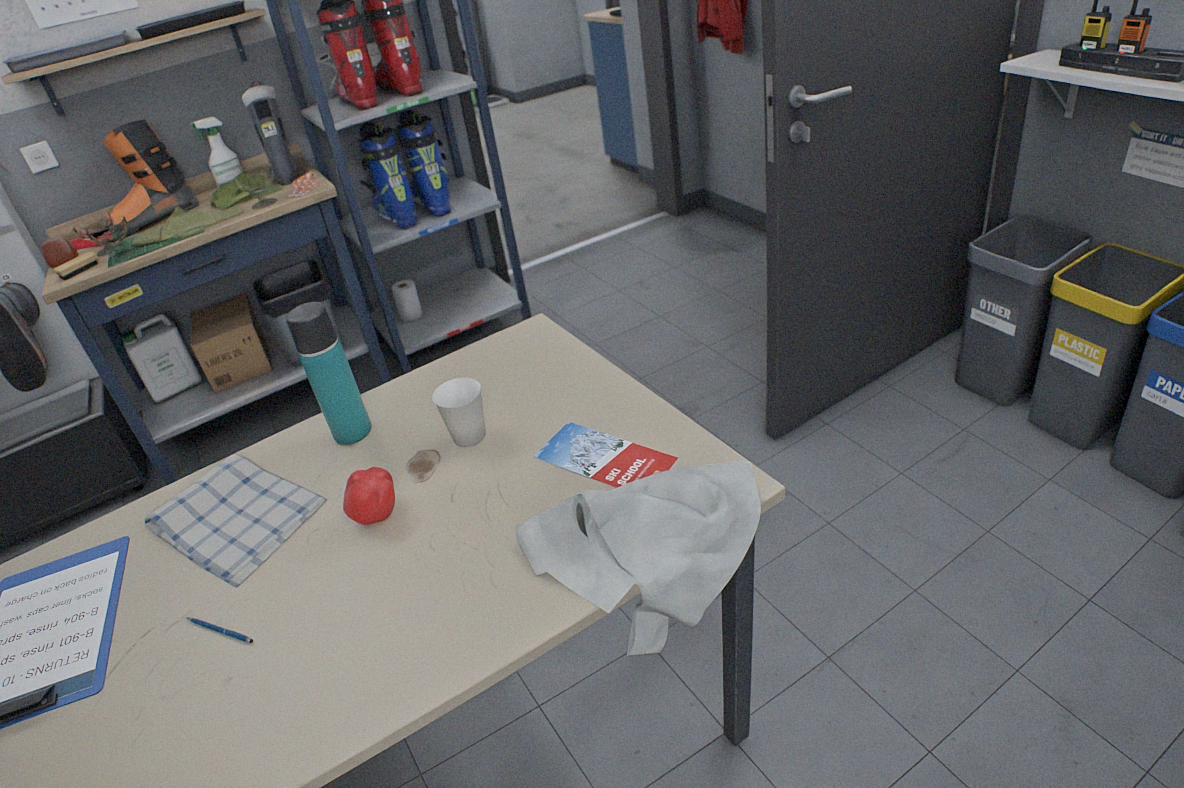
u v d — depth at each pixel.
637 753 1.485
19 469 2.154
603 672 1.658
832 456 2.129
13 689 0.892
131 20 2.103
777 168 1.706
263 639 0.925
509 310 2.864
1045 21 1.881
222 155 2.343
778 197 1.750
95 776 0.781
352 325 2.723
